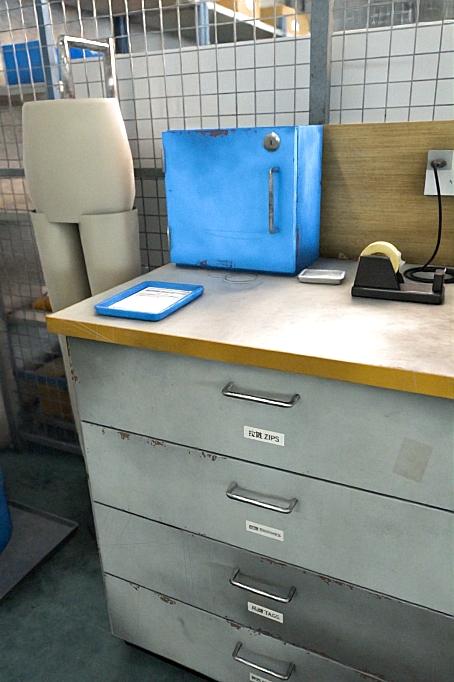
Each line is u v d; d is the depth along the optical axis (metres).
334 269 1.185
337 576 0.896
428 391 0.687
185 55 1.377
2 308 2.053
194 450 0.938
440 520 0.775
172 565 1.073
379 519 0.820
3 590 1.510
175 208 1.188
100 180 1.232
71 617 1.423
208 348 0.814
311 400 0.799
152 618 1.165
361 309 0.923
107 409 0.997
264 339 0.807
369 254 0.970
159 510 1.032
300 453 0.842
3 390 2.069
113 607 1.215
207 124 1.417
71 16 2.230
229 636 1.073
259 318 0.897
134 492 1.046
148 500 1.036
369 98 1.237
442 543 0.787
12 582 1.536
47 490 1.935
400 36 1.169
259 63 1.309
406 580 0.838
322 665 0.986
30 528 1.745
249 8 2.833
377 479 0.797
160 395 0.928
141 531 1.078
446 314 0.884
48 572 1.572
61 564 1.599
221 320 0.894
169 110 1.447
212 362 0.854
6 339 2.091
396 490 0.790
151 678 1.256
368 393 0.755
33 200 1.324
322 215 1.256
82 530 1.733
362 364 0.713
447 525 0.773
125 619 1.211
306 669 1.008
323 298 0.989
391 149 1.142
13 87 1.689
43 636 1.371
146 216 1.593
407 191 1.157
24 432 2.126
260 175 1.077
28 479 2.001
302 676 1.020
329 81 1.204
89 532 1.696
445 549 0.788
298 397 0.801
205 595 1.061
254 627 1.031
